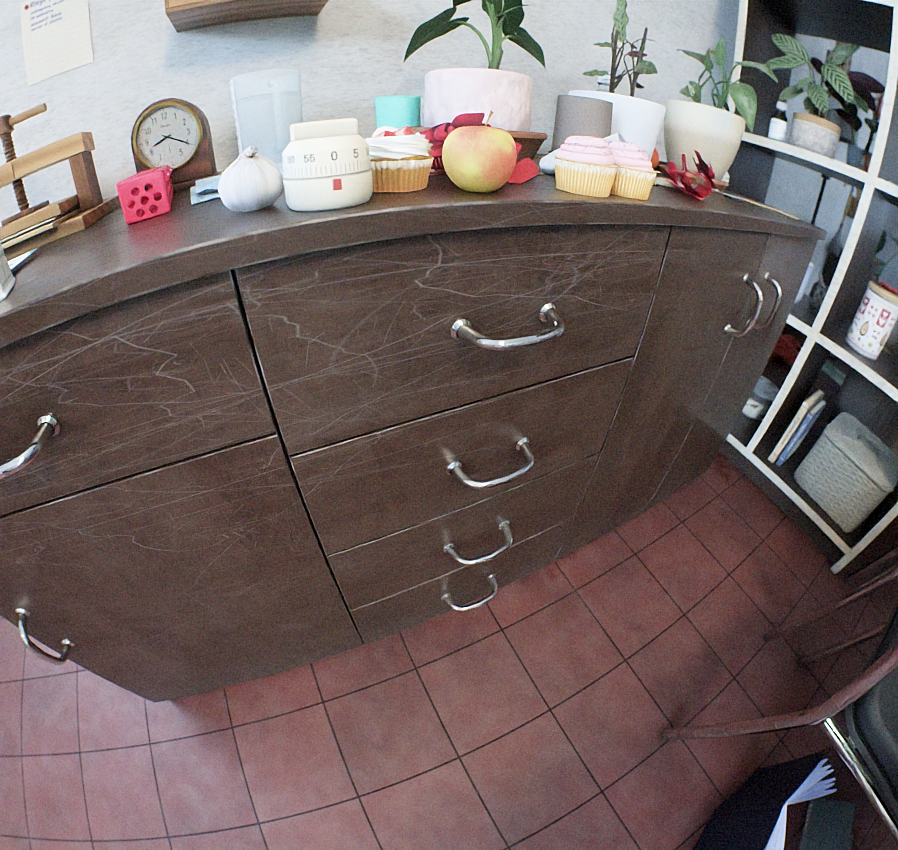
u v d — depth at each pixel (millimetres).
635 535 955
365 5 476
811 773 319
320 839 449
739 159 846
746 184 921
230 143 549
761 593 785
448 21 396
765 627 714
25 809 310
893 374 625
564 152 311
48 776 394
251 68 481
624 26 411
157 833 390
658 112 458
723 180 661
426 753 589
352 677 700
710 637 722
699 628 744
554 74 679
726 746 527
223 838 418
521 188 328
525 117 431
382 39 530
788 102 942
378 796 522
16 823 273
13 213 411
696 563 876
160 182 298
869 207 523
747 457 1054
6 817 270
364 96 591
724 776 480
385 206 252
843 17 366
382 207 249
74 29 288
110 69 368
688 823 426
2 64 249
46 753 431
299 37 477
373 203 261
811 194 1370
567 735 604
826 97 510
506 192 305
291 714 631
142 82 411
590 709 640
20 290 190
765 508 989
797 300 863
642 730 591
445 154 278
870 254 692
